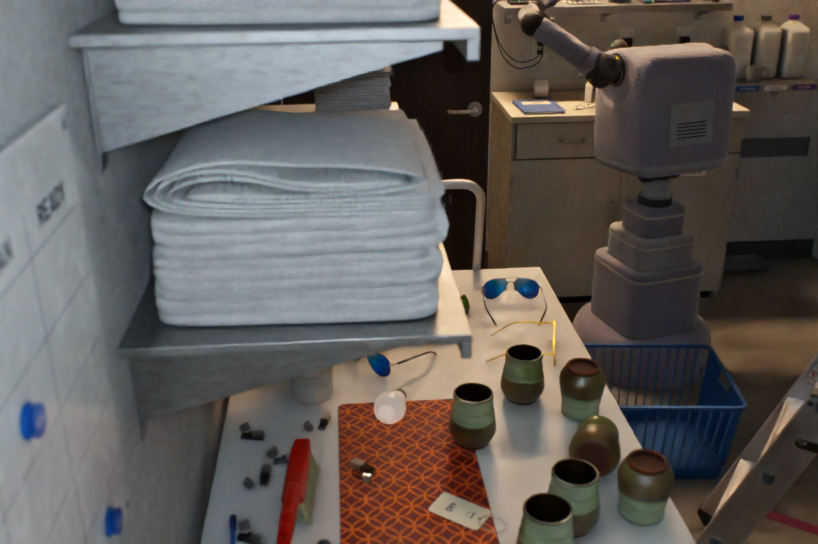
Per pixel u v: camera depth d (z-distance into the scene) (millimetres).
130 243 1057
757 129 4416
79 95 872
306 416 1659
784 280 4437
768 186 4544
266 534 1353
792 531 2697
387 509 1403
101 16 966
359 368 1826
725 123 3229
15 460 637
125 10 885
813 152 4489
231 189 972
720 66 3147
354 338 986
